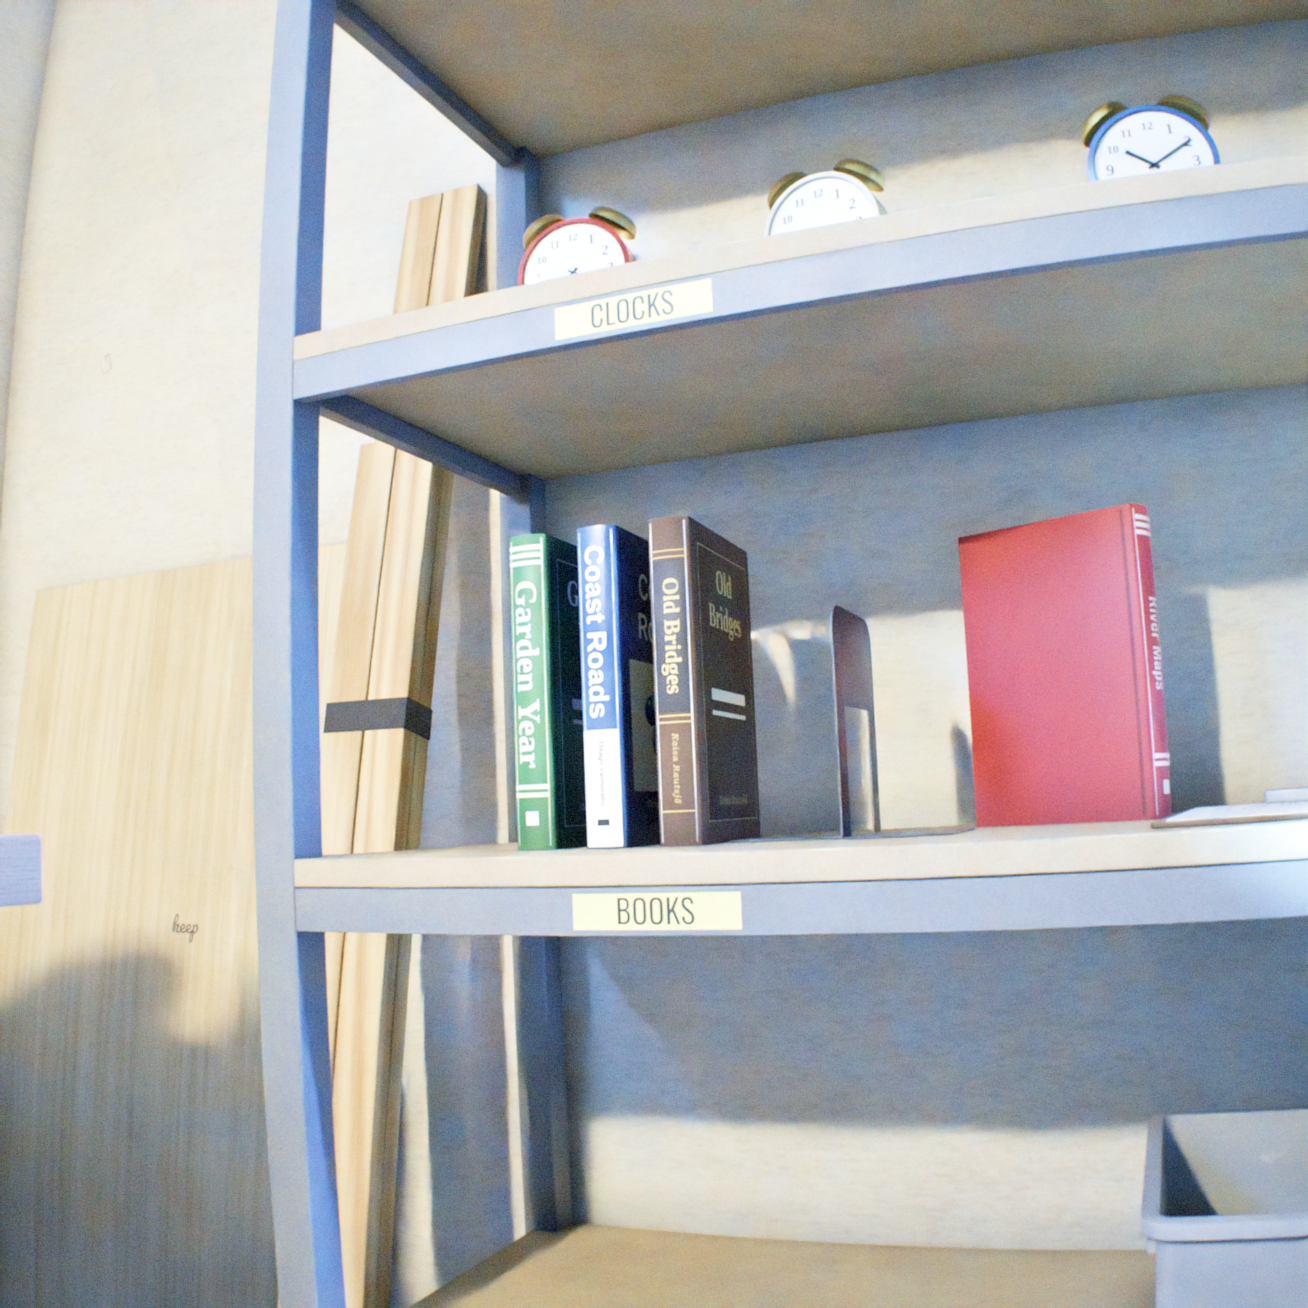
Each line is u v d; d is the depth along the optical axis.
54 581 1.599
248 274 1.527
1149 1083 1.064
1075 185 0.737
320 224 0.979
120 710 1.482
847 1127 1.158
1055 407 1.126
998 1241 1.095
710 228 1.302
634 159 1.343
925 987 1.147
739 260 0.813
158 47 1.646
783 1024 1.191
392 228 1.452
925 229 0.769
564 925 0.809
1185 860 0.679
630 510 1.303
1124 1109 1.069
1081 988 1.095
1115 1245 1.056
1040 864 0.708
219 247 1.551
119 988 1.381
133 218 1.619
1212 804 1.070
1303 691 1.051
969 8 1.098
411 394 1.030
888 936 1.164
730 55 1.177
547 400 1.064
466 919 0.835
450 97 1.211
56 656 1.549
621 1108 1.242
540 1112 1.218
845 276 0.783
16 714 1.604
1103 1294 0.940
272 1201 0.873
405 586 1.222
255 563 0.930
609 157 1.355
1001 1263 1.039
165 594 1.500
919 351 0.976
